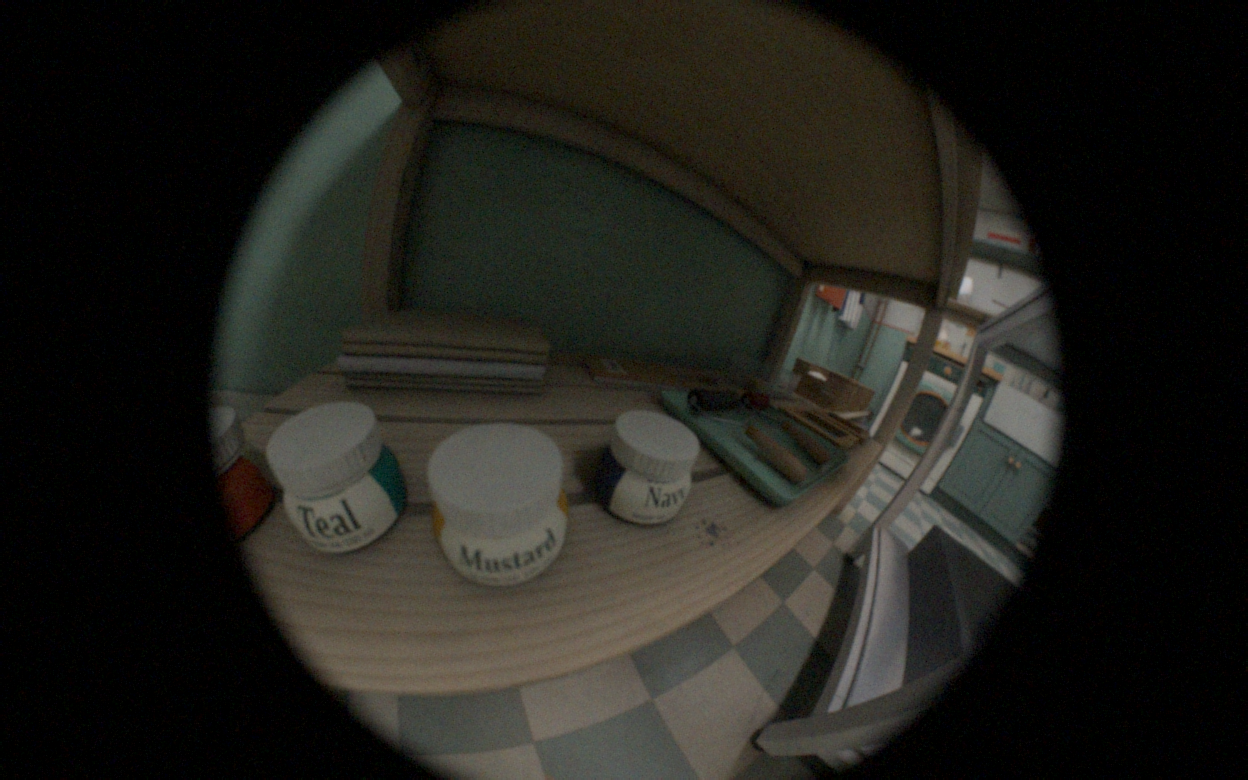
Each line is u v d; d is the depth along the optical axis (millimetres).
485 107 219
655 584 115
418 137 190
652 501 142
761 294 799
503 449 105
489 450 101
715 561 136
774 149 279
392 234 251
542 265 472
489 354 243
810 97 138
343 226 221
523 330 322
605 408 316
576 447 220
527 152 338
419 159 229
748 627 290
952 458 735
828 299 900
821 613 305
